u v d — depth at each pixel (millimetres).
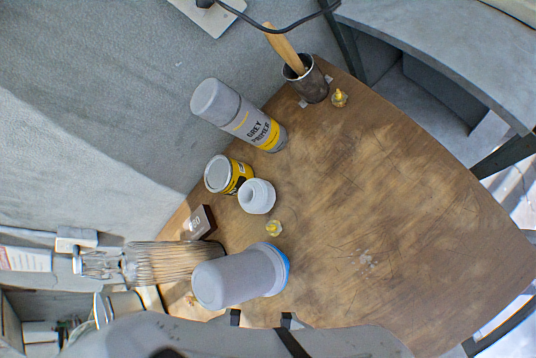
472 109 396
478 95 192
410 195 276
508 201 668
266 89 449
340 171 345
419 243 252
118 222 469
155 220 557
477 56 184
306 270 334
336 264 311
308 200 365
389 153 307
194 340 99
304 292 325
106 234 469
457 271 210
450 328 187
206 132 445
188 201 549
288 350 92
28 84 159
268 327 340
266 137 366
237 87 404
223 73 363
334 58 482
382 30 271
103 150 319
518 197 636
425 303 221
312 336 118
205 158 501
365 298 271
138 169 402
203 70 336
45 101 193
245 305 379
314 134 388
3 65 115
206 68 336
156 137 377
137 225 524
